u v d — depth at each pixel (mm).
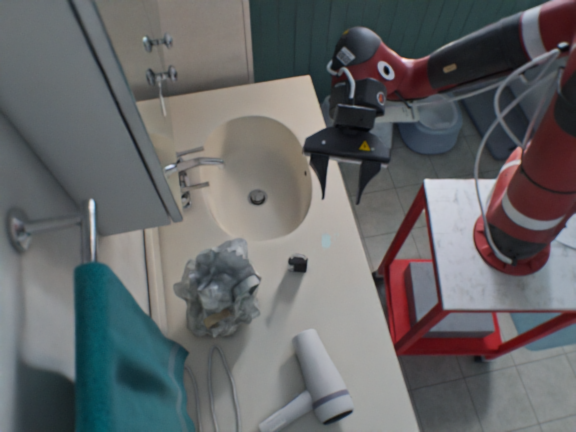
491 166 2359
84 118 545
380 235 2178
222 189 1474
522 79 754
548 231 815
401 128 2425
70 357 577
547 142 665
